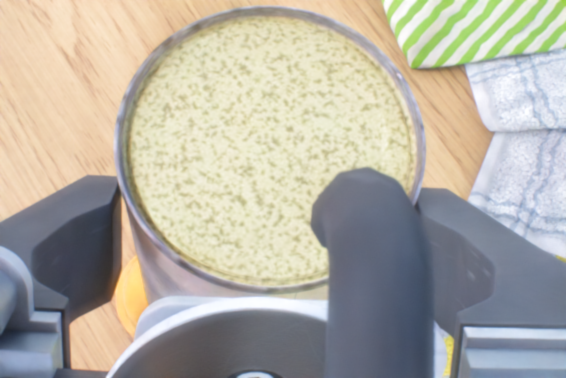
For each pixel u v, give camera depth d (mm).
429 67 534
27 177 523
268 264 250
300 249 252
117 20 554
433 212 253
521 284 214
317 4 555
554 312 202
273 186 257
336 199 59
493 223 247
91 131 532
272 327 158
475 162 522
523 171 507
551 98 501
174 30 551
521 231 497
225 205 255
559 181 499
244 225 253
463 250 239
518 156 511
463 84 537
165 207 253
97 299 253
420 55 533
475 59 531
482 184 511
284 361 148
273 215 255
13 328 192
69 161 526
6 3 559
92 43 549
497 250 231
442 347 172
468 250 236
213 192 256
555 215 494
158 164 258
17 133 532
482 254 230
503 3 537
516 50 526
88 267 248
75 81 542
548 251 493
